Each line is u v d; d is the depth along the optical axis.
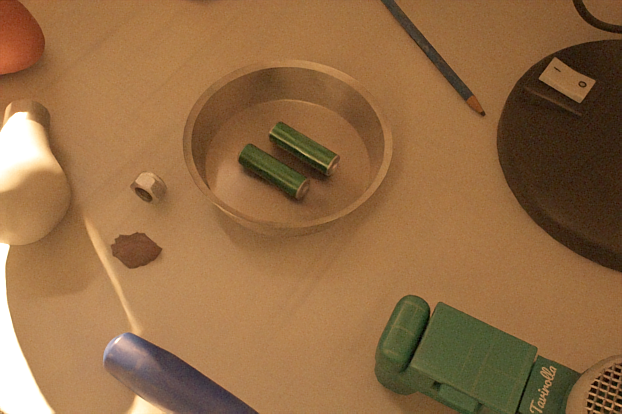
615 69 0.499
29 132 0.444
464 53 0.538
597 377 0.342
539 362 0.352
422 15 0.556
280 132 0.471
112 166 0.474
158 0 0.554
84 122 0.491
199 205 0.461
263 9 0.553
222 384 0.402
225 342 0.414
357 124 0.491
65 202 0.425
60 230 0.448
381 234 0.455
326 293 0.432
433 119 0.504
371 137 0.478
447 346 0.354
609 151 0.458
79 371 0.403
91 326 0.416
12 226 0.404
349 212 0.427
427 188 0.474
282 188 0.457
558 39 0.548
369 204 0.466
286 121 0.496
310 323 0.422
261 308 0.426
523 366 0.351
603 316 0.432
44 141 0.448
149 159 0.478
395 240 0.453
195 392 0.361
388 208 0.465
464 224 0.461
